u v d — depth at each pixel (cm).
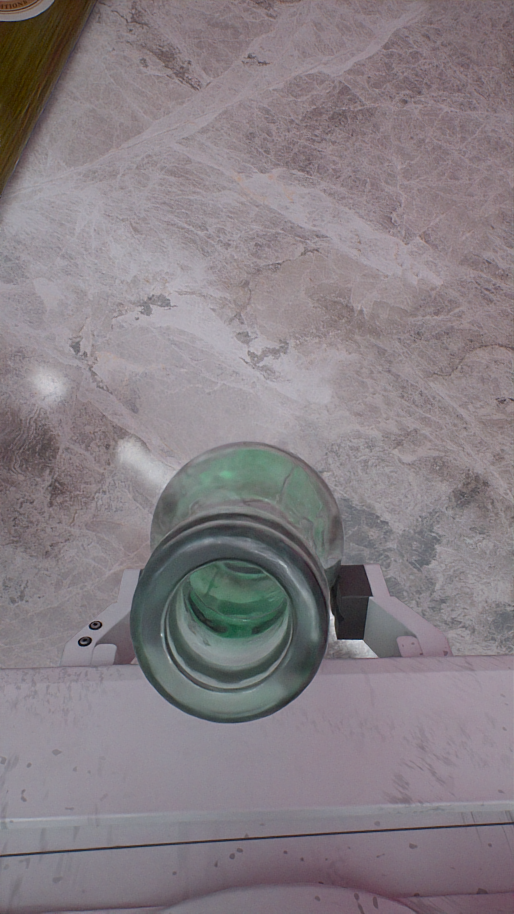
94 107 41.0
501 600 41.5
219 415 40.7
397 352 41.8
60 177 40.7
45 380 40.0
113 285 40.6
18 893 11.1
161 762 13.0
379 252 42.0
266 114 41.8
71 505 39.8
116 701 14.2
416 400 41.7
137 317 40.6
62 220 40.5
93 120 41.0
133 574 19.4
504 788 12.6
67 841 11.9
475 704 14.2
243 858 11.6
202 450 40.5
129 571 19.5
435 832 12.1
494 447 42.0
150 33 41.5
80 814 12.1
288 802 12.3
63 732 13.6
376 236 42.0
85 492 39.9
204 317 40.9
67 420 40.0
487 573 41.5
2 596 39.2
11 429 39.7
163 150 41.2
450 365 42.0
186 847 11.8
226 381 40.8
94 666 15.2
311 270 41.6
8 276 40.1
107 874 11.4
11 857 11.6
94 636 17.0
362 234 42.0
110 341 40.4
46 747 13.3
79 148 40.8
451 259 42.3
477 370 42.1
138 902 11.0
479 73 43.1
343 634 19.4
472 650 41.2
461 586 41.4
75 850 11.7
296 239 41.6
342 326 41.6
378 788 12.5
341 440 41.2
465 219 42.5
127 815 12.1
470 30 43.1
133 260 40.8
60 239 40.5
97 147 40.9
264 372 41.1
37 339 40.1
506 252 42.6
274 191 41.7
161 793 12.4
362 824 12.2
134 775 12.7
